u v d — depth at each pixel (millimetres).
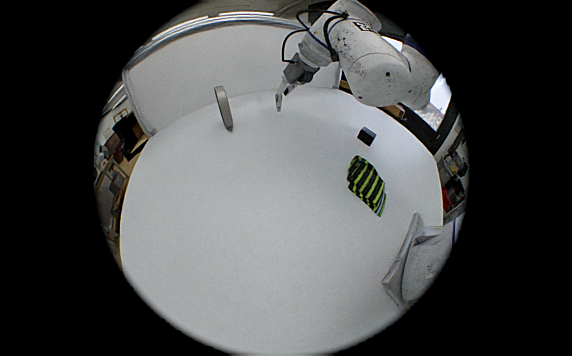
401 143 369
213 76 474
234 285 106
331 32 76
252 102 534
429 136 663
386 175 237
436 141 547
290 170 244
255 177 232
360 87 91
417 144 415
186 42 192
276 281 116
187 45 213
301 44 141
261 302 92
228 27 248
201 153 281
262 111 444
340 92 898
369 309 53
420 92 61
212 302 77
